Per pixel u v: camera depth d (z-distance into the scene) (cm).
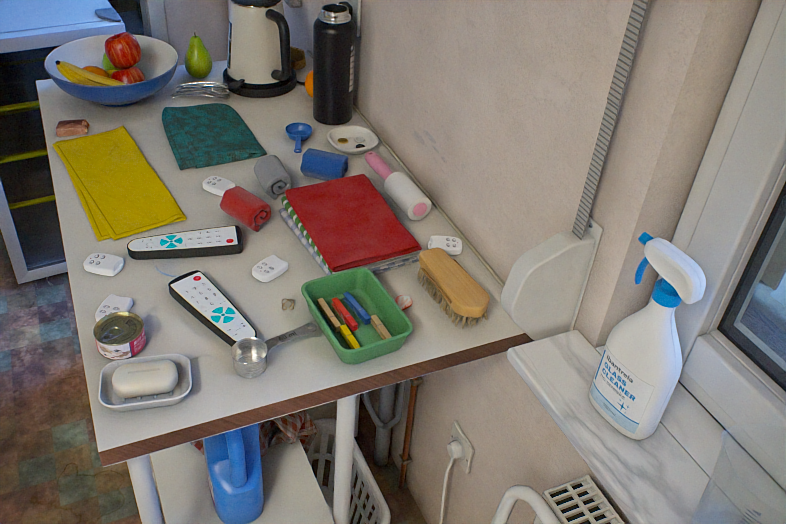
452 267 125.2
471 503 163.6
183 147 155.7
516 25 110.9
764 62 78.7
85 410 214.6
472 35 123.0
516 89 114.4
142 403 101.3
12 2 227.6
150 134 162.4
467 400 154.5
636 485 90.4
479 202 132.4
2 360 227.3
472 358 119.2
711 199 89.2
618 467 92.3
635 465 92.7
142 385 102.0
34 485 194.4
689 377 102.4
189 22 279.5
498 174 124.5
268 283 126.1
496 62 118.0
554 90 105.6
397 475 204.4
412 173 156.6
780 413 86.6
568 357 106.9
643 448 94.9
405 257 131.3
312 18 195.1
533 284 103.4
